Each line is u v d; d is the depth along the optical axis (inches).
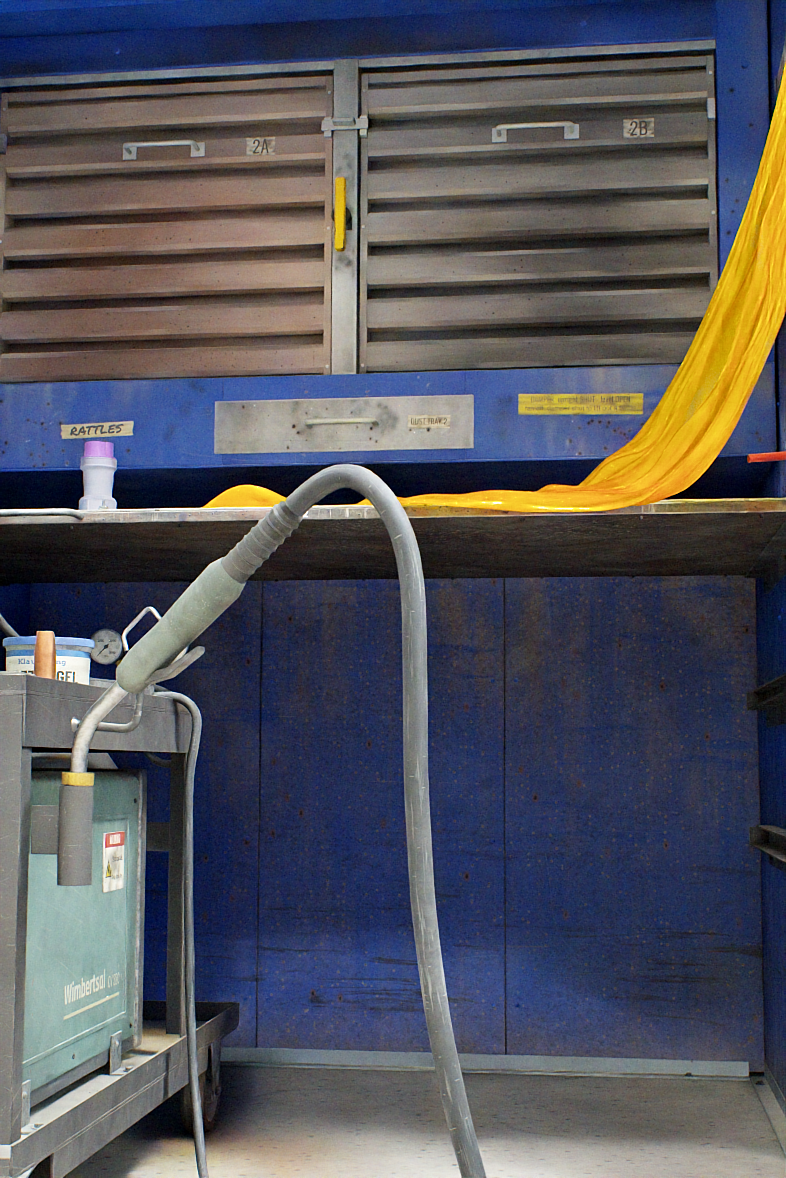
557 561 103.46
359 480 56.80
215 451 105.58
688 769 117.62
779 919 104.41
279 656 122.57
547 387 103.21
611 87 105.42
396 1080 113.49
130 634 124.32
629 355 103.38
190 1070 82.08
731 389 101.62
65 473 108.04
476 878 118.83
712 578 118.84
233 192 108.12
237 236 107.76
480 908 118.56
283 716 122.04
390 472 107.16
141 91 109.77
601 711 118.90
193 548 98.08
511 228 105.30
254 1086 111.13
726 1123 100.14
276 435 105.14
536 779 119.01
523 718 119.61
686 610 118.85
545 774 118.96
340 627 122.18
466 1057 117.45
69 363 108.49
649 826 117.56
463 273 105.41
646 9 104.97
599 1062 116.16
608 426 102.42
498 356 104.52
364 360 105.66
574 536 92.33
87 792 63.80
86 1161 89.77
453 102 106.80
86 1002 78.67
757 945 115.67
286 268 107.06
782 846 99.57
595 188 104.99
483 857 118.93
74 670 72.55
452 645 120.89
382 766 120.63
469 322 105.18
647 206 104.25
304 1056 119.02
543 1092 109.50
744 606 118.32
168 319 107.79
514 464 104.15
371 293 107.78
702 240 105.17
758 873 116.19
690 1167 89.01
